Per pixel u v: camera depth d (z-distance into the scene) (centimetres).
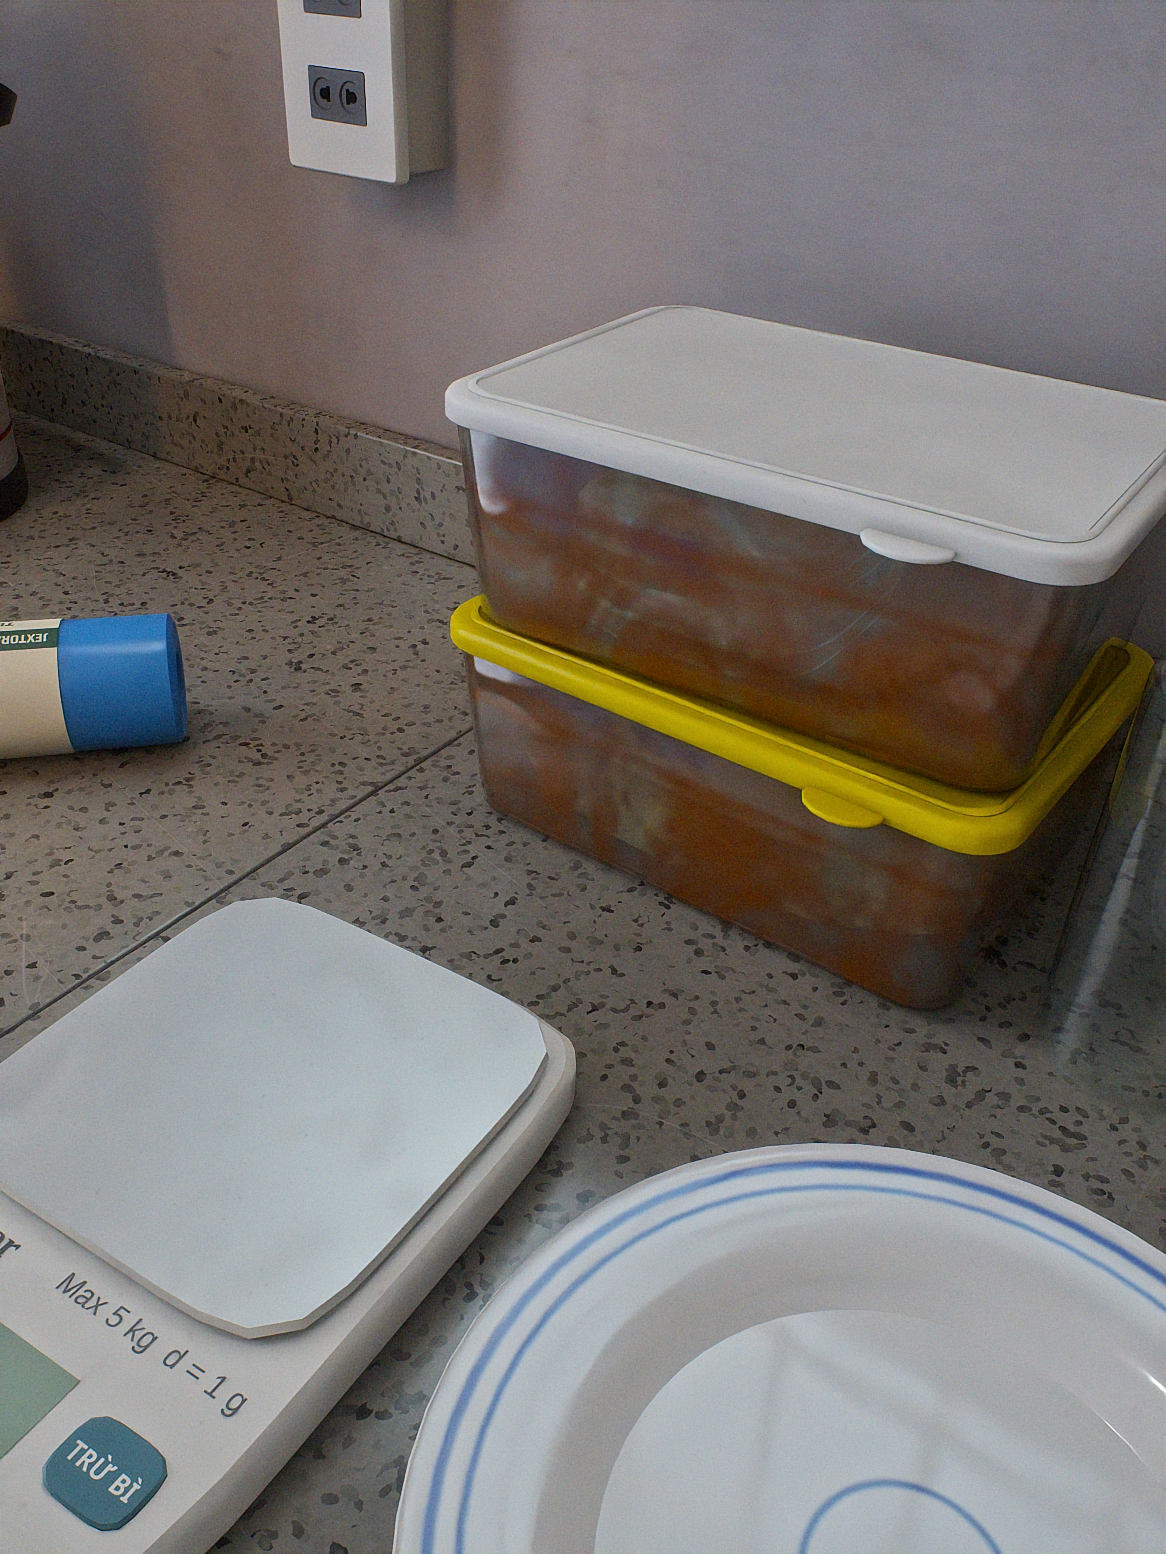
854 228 57.3
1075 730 46.0
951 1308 36.1
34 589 72.2
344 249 74.1
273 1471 31.8
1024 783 43.0
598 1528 31.2
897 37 53.1
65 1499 29.6
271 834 54.6
